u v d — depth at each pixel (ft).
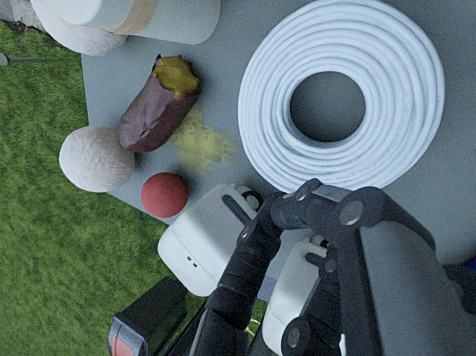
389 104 0.599
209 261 0.741
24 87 5.790
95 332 9.721
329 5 0.589
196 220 0.733
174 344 2.977
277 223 0.367
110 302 7.914
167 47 1.031
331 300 0.334
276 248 0.381
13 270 11.378
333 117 0.839
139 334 4.465
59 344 12.520
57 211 7.330
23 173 7.231
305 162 0.752
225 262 0.721
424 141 0.600
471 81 0.655
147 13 0.646
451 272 0.228
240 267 0.343
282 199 0.362
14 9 5.017
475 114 0.675
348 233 0.186
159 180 1.112
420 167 0.776
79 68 4.759
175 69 0.915
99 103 1.342
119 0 0.568
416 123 0.589
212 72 0.980
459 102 0.681
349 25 0.581
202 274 0.778
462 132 0.700
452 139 0.716
